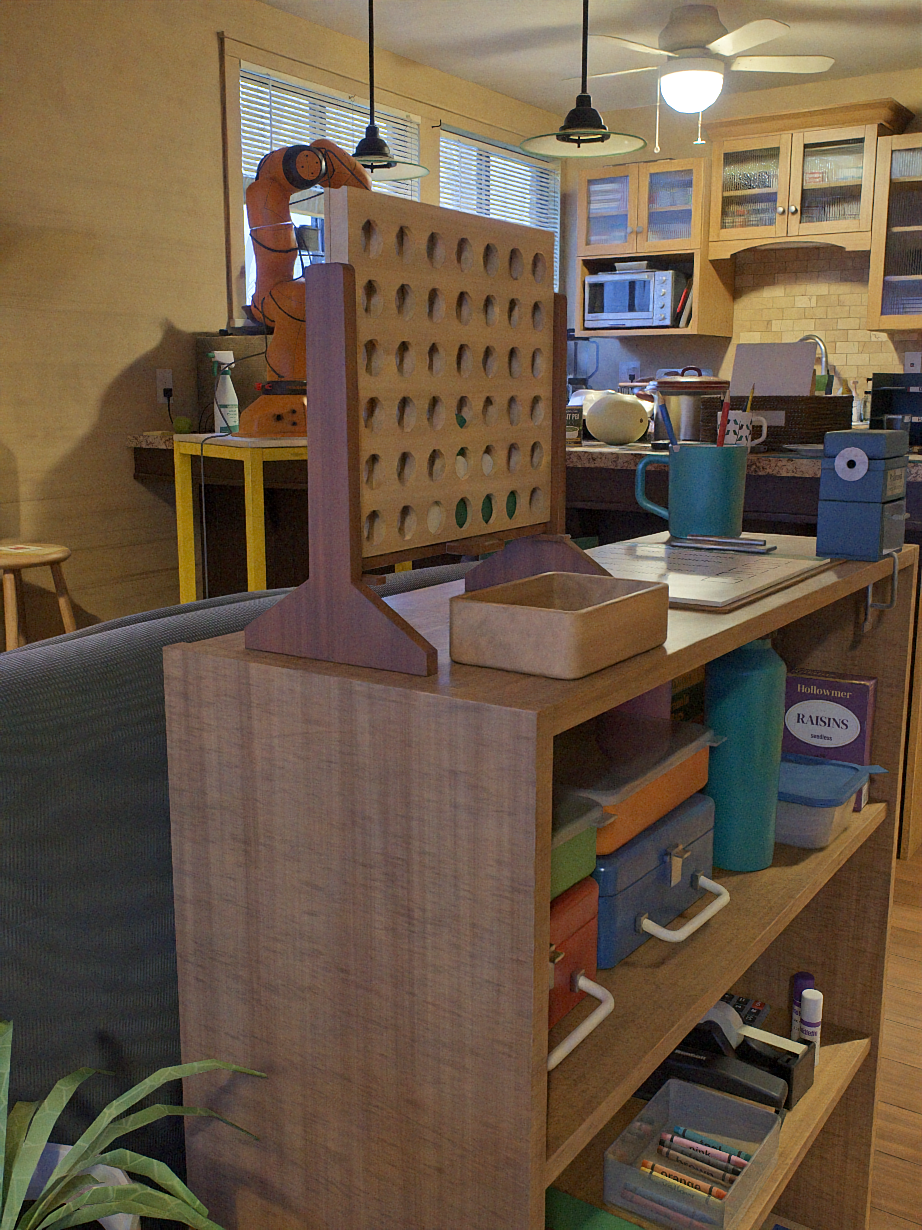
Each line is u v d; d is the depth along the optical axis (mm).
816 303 5570
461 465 818
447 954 672
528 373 873
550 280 886
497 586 756
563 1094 763
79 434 3857
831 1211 1423
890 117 5034
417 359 753
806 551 1214
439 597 946
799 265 5584
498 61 5085
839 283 5496
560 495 919
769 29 4021
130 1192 545
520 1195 669
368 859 694
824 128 5110
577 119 3436
